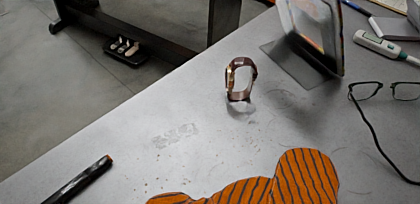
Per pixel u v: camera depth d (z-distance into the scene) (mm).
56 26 2062
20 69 1849
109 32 1951
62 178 419
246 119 491
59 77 1807
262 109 505
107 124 480
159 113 496
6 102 1674
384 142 465
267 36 634
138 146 454
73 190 395
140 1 2364
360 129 481
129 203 397
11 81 1781
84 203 396
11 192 403
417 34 631
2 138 1518
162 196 395
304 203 384
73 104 1672
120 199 401
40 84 1768
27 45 1999
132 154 445
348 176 427
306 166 428
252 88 536
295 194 393
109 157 427
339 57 493
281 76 557
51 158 439
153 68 1871
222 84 541
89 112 1637
